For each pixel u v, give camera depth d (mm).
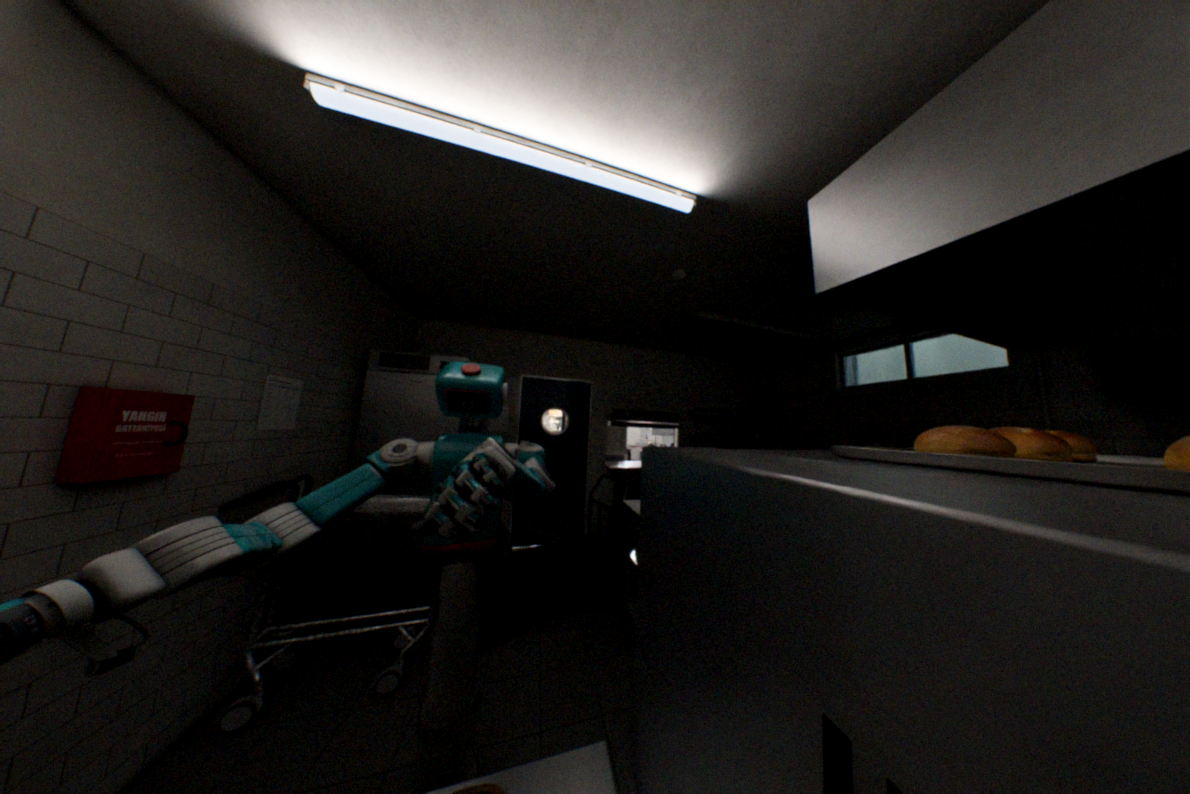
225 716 985
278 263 1274
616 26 677
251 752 969
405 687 1268
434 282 2051
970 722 94
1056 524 87
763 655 185
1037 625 83
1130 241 1003
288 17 671
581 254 1658
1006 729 87
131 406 784
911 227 663
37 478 669
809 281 1816
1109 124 413
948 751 99
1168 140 368
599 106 862
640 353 3486
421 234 1512
